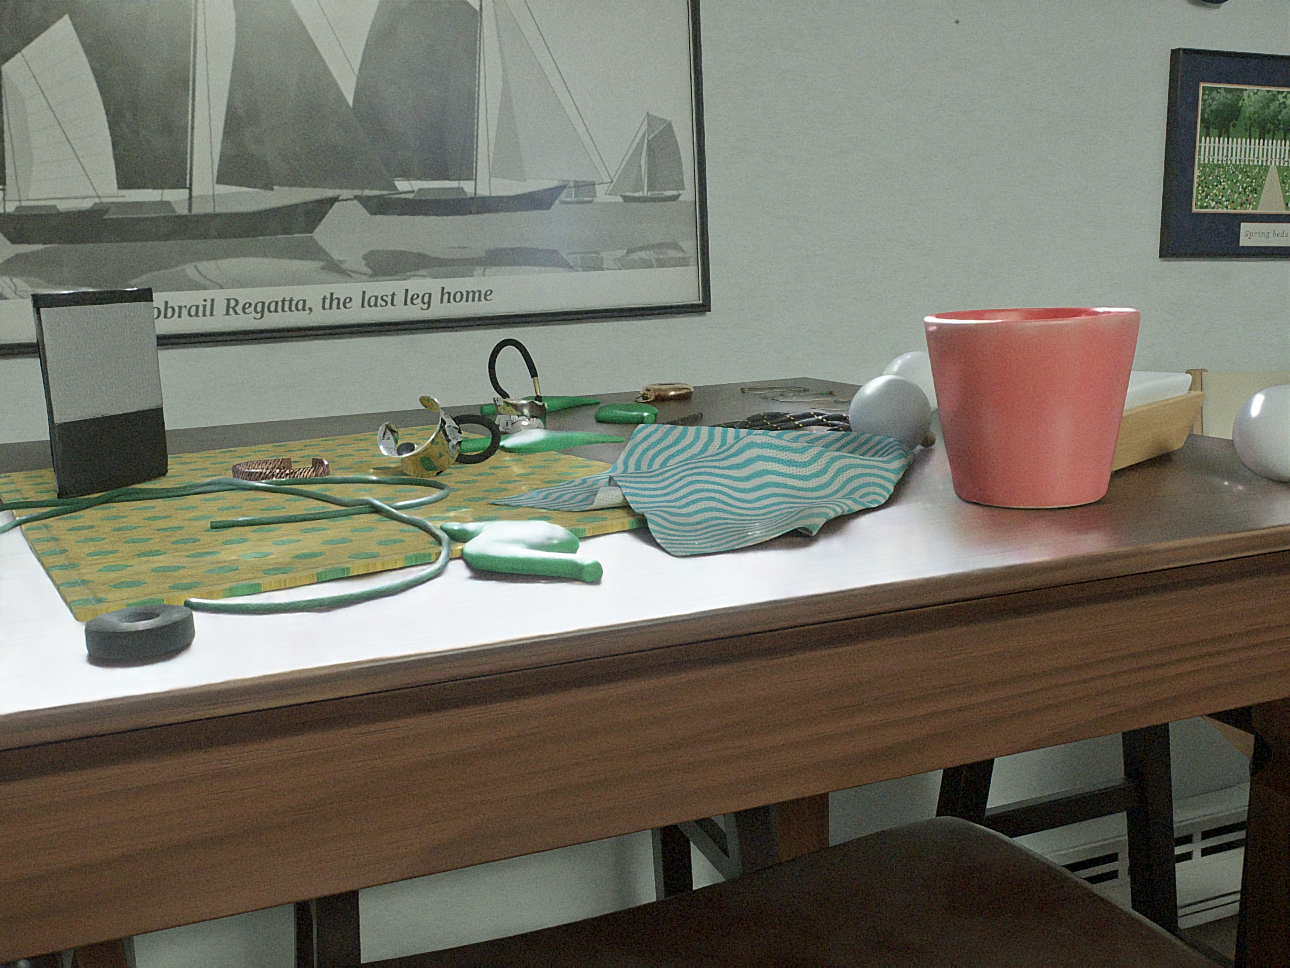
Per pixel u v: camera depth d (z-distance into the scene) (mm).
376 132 1355
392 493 757
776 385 1322
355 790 504
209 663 452
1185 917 1857
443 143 1381
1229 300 1802
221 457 945
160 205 1292
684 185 1484
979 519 630
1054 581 547
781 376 1575
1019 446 637
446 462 800
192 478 851
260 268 1334
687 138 1477
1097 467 647
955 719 600
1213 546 575
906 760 594
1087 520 617
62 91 1247
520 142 1410
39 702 418
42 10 1231
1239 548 581
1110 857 1867
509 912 1550
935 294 1634
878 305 1608
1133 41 1684
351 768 502
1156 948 538
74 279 1275
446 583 551
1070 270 1701
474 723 518
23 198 1249
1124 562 559
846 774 584
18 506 760
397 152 1366
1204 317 1791
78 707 417
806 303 1572
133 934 482
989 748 610
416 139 1371
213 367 1343
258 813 492
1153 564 565
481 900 1535
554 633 472
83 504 746
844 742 581
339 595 522
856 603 514
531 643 468
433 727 512
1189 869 1840
